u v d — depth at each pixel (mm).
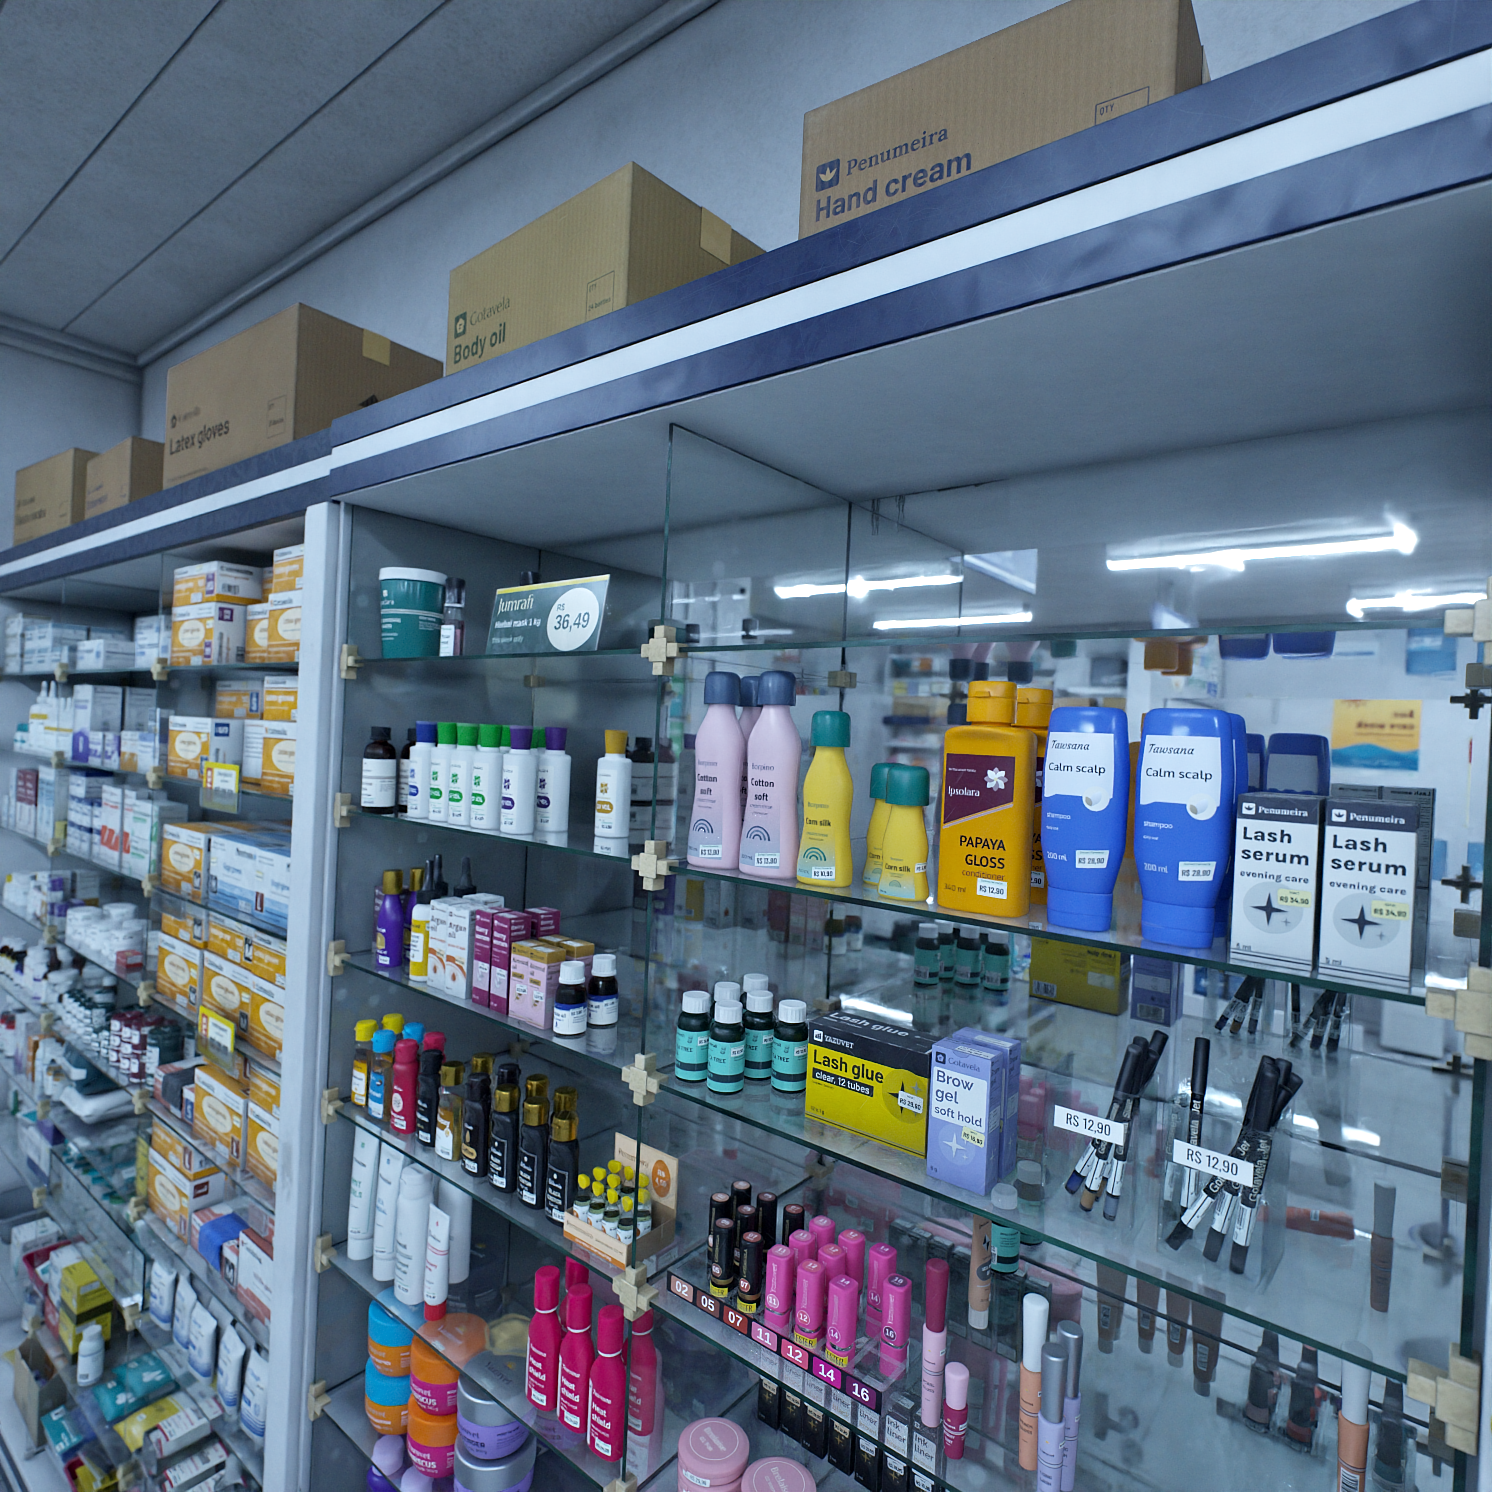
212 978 1497
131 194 1825
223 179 1759
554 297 990
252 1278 1361
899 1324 719
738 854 804
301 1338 1198
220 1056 1398
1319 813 513
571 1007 923
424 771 1111
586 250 953
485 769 1025
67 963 2236
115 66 1463
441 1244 1065
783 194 1168
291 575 1358
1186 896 561
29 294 2291
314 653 1191
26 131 1639
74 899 2129
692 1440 841
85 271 2156
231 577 1539
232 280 2168
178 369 1644
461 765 1054
